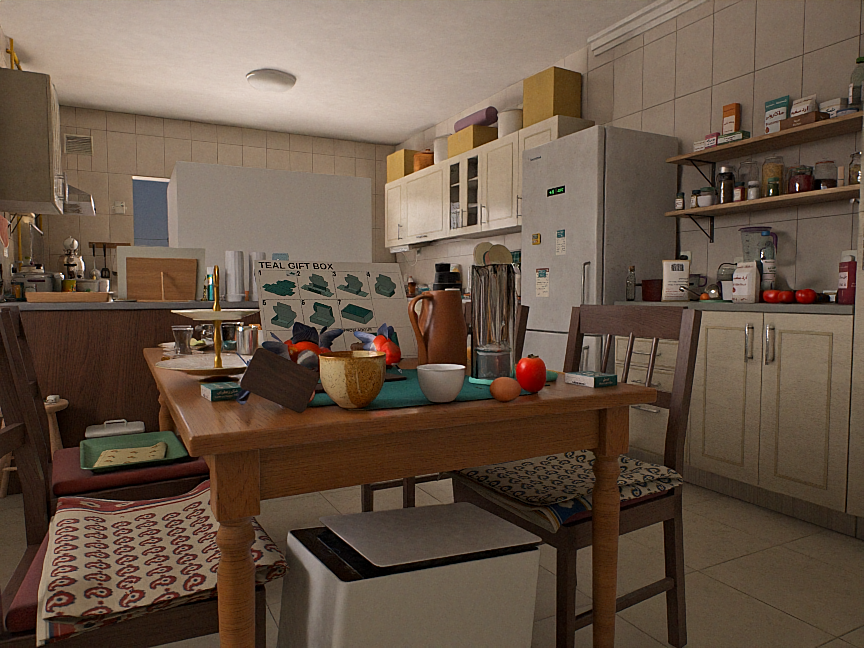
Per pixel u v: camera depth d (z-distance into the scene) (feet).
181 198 12.274
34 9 12.214
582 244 11.114
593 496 4.180
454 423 3.328
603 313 5.996
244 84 16.613
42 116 10.850
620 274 11.111
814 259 9.588
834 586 6.363
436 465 3.512
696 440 9.368
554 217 11.796
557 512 4.276
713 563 6.907
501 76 16.012
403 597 3.304
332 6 12.094
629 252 11.186
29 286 11.160
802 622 5.668
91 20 12.708
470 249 18.823
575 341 6.170
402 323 5.534
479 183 16.253
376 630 3.221
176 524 4.047
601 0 11.853
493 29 13.155
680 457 5.110
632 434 10.533
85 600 2.993
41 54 14.517
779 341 8.144
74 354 9.566
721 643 5.330
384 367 3.312
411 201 19.975
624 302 10.569
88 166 18.844
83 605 2.954
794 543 7.455
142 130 19.489
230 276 10.826
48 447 6.053
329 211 13.650
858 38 8.937
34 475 4.076
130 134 19.336
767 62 10.181
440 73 15.790
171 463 5.613
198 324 10.401
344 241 13.843
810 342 7.787
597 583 4.182
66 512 4.035
